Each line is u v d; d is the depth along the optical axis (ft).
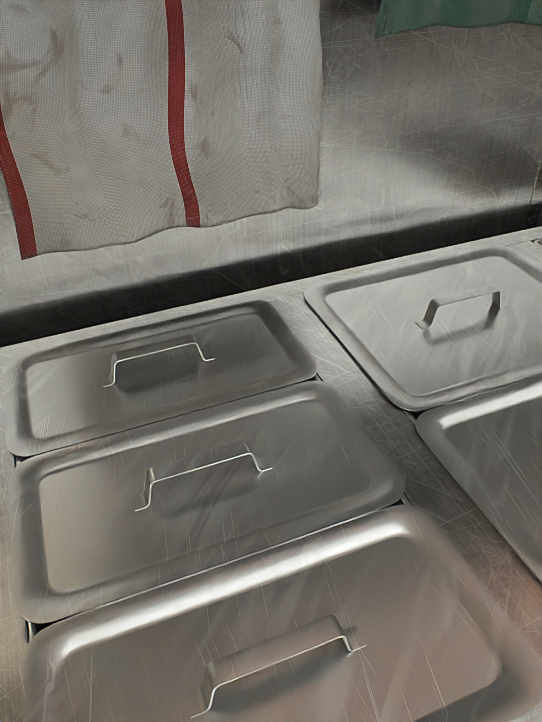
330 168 2.537
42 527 1.613
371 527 1.569
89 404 2.010
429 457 1.777
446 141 2.672
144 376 2.122
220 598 1.434
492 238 2.896
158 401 2.013
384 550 1.529
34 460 1.793
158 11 1.779
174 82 1.906
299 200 2.332
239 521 1.614
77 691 1.267
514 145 2.824
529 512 1.608
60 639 1.346
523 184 2.983
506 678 1.257
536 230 2.955
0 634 1.372
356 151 2.536
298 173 2.259
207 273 2.606
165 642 1.351
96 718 1.223
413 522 1.577
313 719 1.212
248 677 1.284
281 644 1.245
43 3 1.672
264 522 1.609
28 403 2.022
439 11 2.128
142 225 2.141
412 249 2.956
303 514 1.625
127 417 1.953
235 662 1.217
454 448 1.803
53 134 1.871
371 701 1.236
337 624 1.281
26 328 2.436
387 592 1.435
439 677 1.271
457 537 1.552
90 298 2.468
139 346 2.267
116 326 2.378
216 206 2.221
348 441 1.839
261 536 1.556
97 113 1.892
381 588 1.444
